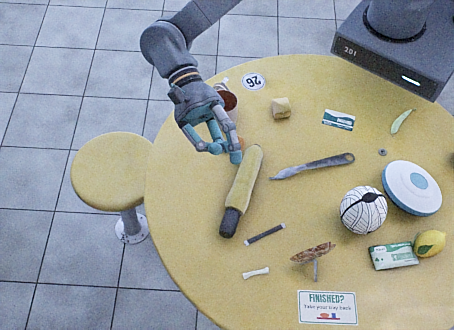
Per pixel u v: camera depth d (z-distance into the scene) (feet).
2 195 7.149
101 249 6.758
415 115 4.892
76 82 8.248
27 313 6.301
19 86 8.181
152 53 3.206
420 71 4.271
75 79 8.280
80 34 8.811
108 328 6.225
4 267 6.603
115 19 9.019
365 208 3.872
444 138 4.757
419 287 4.003
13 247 6.749
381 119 4.859
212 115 3.202
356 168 4.566
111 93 8.143
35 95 8.091
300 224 4.267
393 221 4.298
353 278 4.031
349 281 4.017
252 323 3.831
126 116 7.910
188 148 4.642
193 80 3.120
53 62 8.462
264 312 3.876
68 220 6.969
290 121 4.825
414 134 4.774
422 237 4.053
